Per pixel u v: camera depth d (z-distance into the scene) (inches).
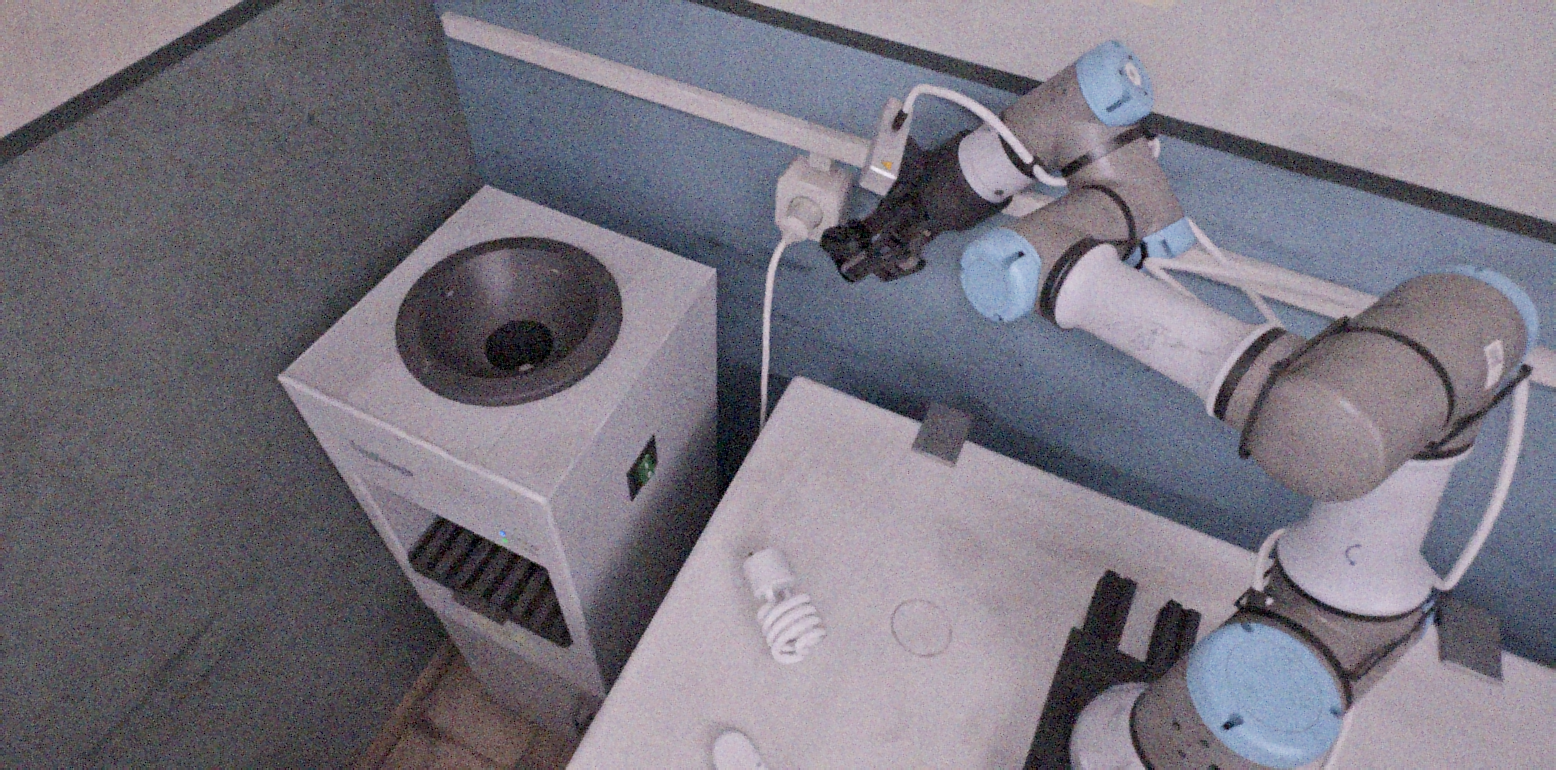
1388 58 23.90
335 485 44.52
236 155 32.32
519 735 61.32
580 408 32.10
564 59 36.78
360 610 50.72
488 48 38.34
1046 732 28.43
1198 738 22.12
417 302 34.51
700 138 37.38
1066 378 37.86
